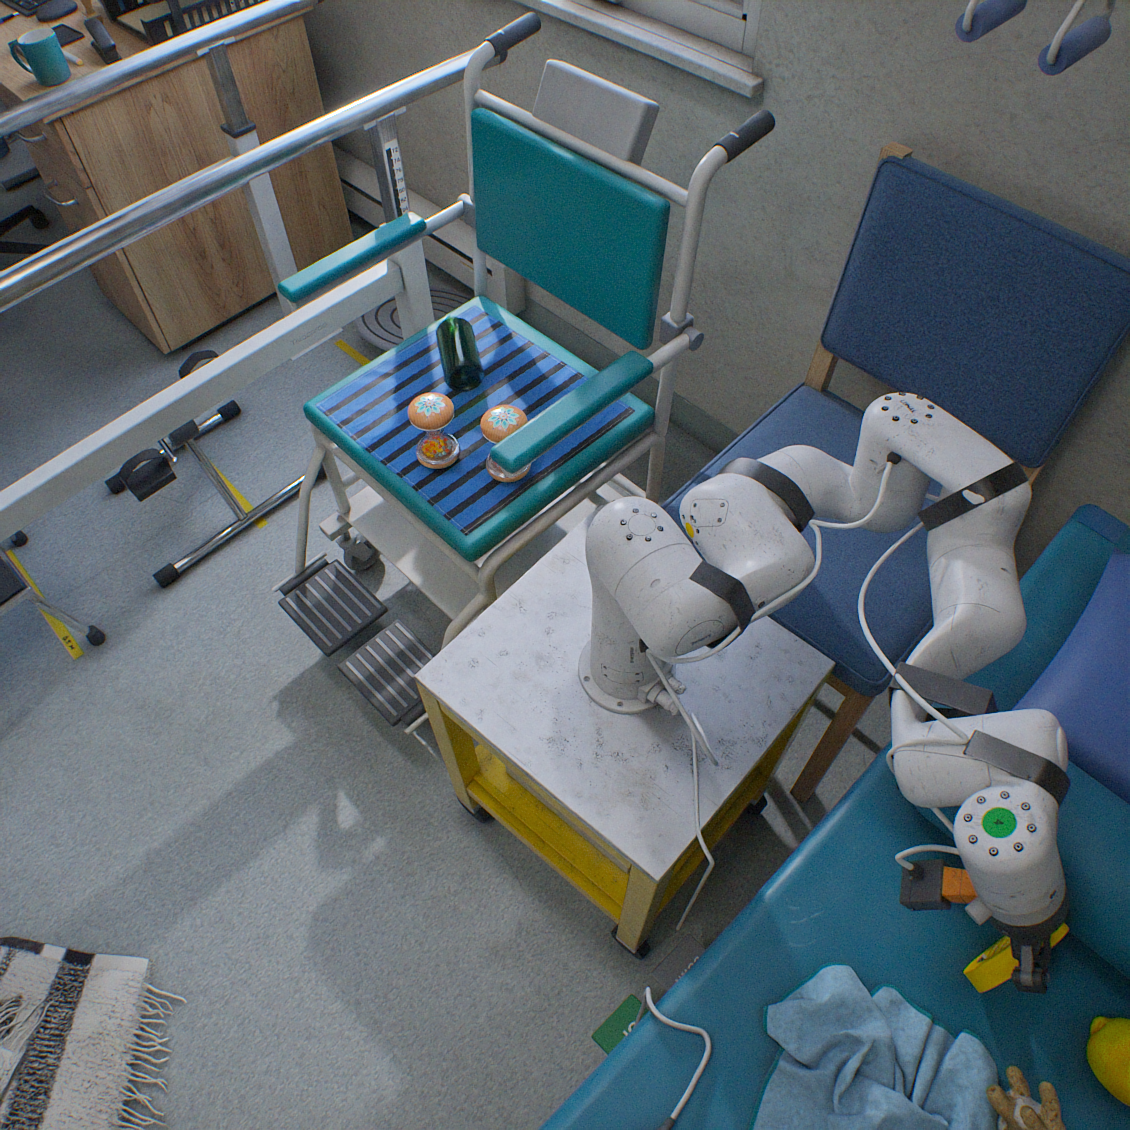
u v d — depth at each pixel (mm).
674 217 1690
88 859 1553
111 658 1793
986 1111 784
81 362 2319
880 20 1142
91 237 1176
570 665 1132
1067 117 1043
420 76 1406
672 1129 821
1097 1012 865
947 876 758
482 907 1503
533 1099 1329
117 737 1692
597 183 1191
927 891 760
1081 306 1102
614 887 1305
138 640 1817
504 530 1321
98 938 1473
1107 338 1103
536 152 1242
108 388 2256
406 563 1664
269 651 1797
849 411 1491
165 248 2082
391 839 1574
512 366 1501
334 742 1682
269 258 2117
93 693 1747
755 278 1635
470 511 1326
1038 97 1054
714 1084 843
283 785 1634
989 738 679
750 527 864
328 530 1732
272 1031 1389
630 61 1514
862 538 1328
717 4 1363
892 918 930
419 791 1625
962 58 1094
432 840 1572
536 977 1435
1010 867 621
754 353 1768
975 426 1321
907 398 874
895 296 1292
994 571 792
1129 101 978
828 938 921
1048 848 621
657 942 1463
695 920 1482
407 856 1556
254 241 2257
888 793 1011
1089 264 1068
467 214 1487
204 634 1823
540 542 1685
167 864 1548
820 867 965
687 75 1445
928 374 1328
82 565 1931
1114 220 1079
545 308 2231
